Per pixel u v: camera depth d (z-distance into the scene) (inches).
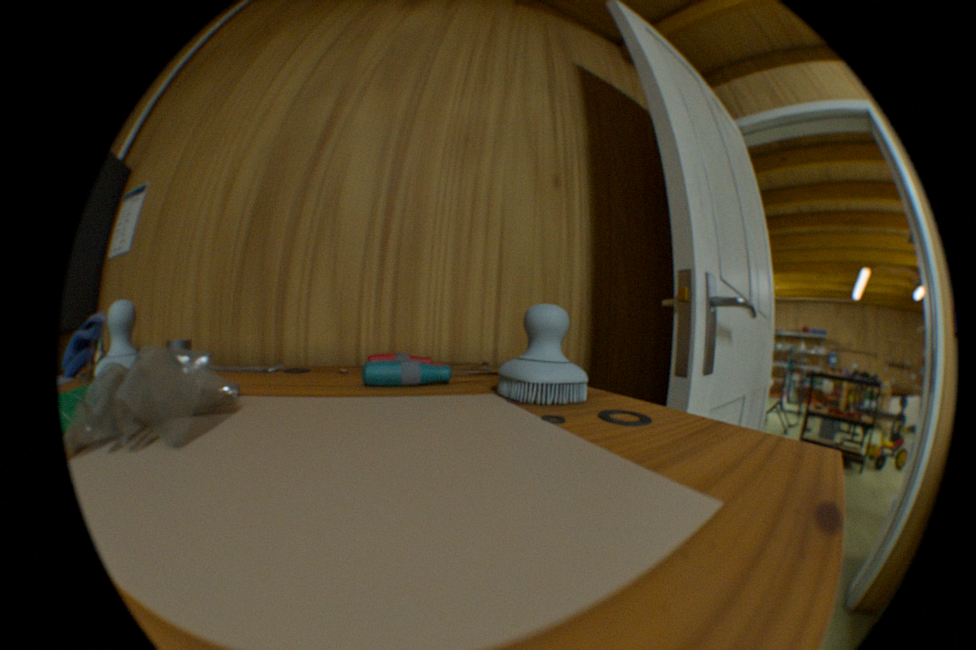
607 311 27.54
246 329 13.73
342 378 12.54
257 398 7.00
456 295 20.59
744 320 18.77
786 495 2.76
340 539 2.36
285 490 2.93
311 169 14.09
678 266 13.94
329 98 12.89
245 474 2.91
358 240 16.85
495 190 20.88
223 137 8.75
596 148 25.30
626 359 29.56
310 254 15.40
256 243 13.20
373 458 4.60
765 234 26.47
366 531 2.62
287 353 15.46
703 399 14.70
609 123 26.05
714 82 24.90
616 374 29.04
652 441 6.21
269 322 14.59
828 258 66.97
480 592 1.99
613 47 26.11
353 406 7.82
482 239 20.95
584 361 26.74
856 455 37.13
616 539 2.76
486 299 21.68
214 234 11.09
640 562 2.29
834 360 120.63
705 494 3.51
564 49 21.89
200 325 11.59
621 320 28.62
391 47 13.54
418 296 19.34
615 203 27.03
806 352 154.11
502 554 2.57
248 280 13.36
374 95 14.66
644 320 30.48
